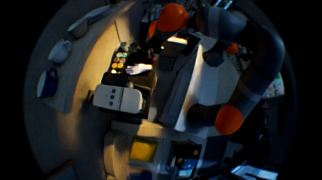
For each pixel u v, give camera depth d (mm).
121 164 760
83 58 157
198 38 1222
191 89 737
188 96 721
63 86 120
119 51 688
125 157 934
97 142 571
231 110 273
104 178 553
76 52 137
